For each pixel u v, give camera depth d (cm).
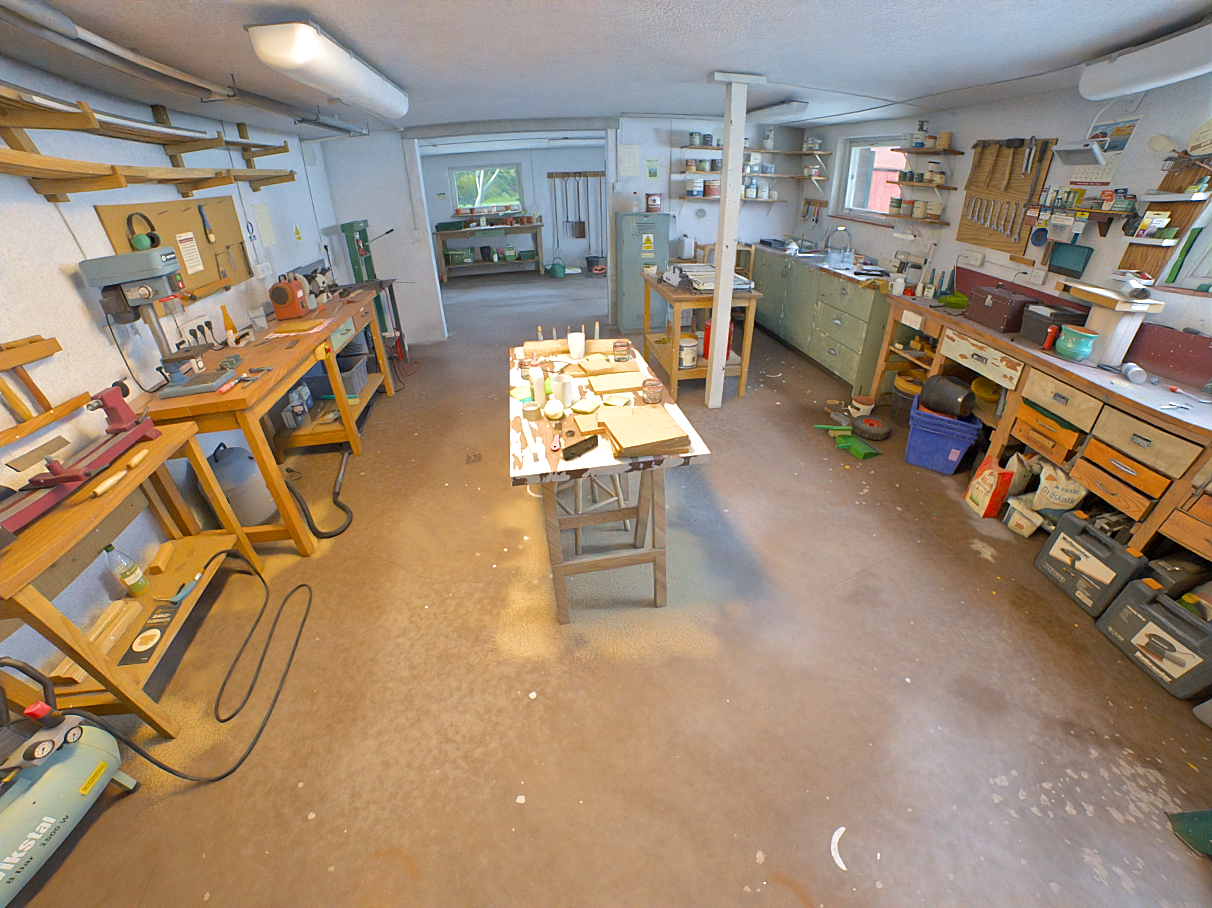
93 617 142.9
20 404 122.3
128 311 154.3
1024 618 169.0
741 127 244.6
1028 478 228.1
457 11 131.2
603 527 230.6
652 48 185.4
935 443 256.6
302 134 336.4
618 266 475.2
